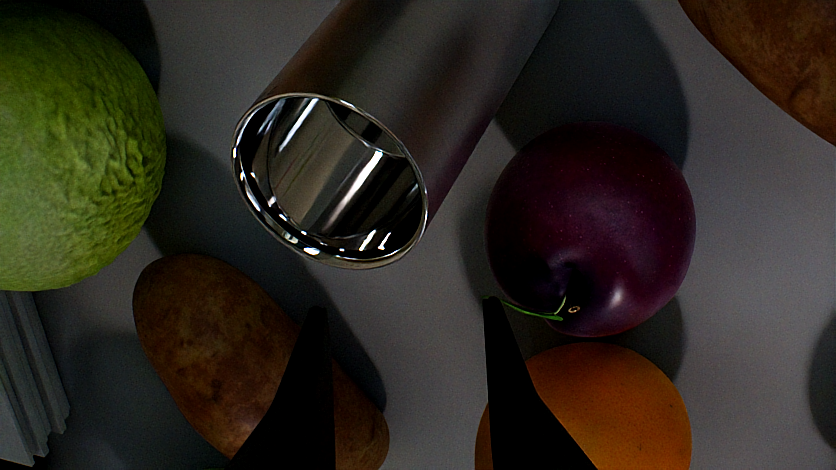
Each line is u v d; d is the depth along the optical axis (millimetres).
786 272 421
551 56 411
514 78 369
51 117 404
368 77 316
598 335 389
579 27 403
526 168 385
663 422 415
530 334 466
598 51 405
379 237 335
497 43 354
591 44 405
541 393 417
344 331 494
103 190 415
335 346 499
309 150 353
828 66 322
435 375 490
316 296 490
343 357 500
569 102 417
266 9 437
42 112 402
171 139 476
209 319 450
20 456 537
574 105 417
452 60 335
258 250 488
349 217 344
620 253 371
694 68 398
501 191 388
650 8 393
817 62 323
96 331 541
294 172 346
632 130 399
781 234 415
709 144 408
